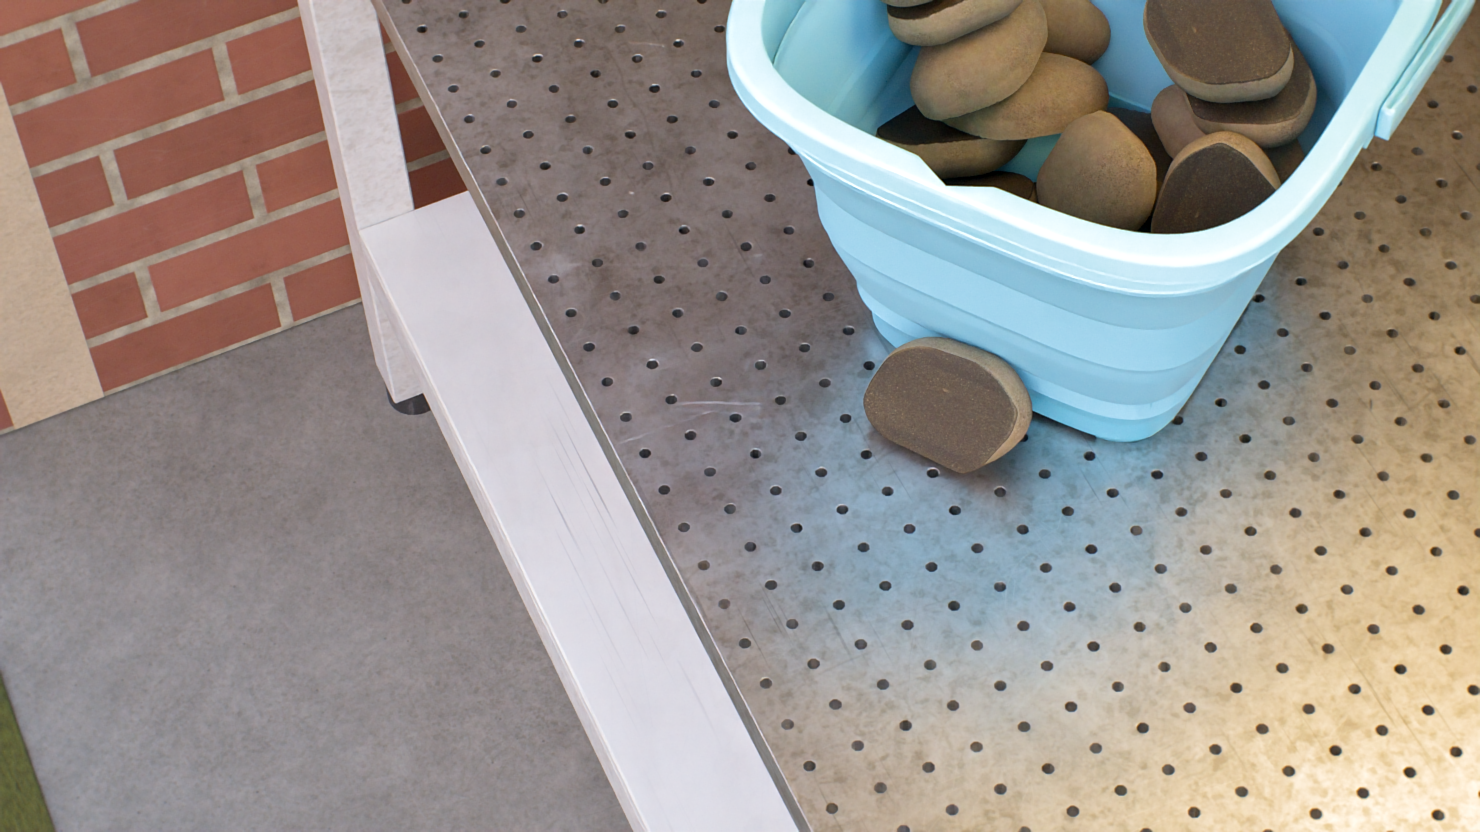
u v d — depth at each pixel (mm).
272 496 2526
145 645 2446
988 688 1529
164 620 2459
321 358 2608
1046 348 1537
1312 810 1485
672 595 2170
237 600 2468
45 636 2454
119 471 2546
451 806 2350
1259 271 1534
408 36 1803
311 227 2547
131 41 2320
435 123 1798
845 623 1555
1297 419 1619
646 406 1639
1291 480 1596
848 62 1592
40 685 2427
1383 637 1539
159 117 2387
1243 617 1548
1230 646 1539
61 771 2380
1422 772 1493
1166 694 1524
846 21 1584
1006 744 1510
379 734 2390
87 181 2404
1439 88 1751
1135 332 1494
